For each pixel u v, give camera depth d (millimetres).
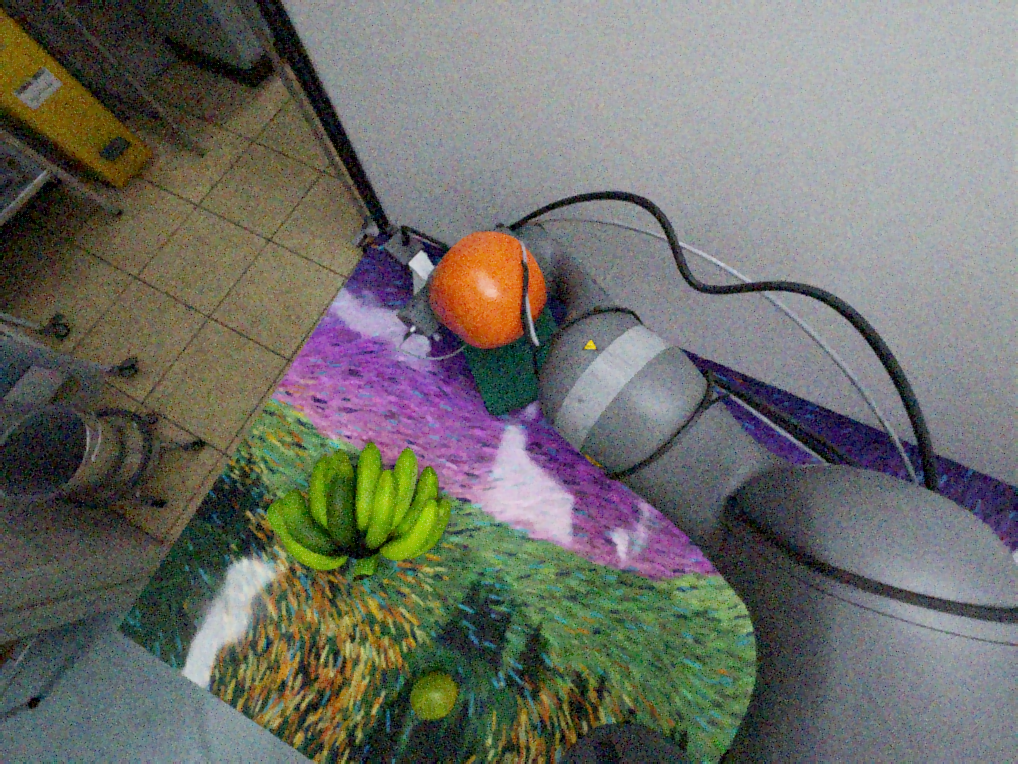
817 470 246
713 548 311
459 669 569
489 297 359
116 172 1674
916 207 318
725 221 414
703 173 376
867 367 521
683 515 326
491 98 406
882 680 174
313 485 584
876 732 175
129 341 1513
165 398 1445
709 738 539
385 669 572
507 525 623
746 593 252
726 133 333
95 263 1617
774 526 234
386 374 699
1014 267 326
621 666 565
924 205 314
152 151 1765
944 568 176
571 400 316
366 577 550
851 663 182
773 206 374
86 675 1201
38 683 1198
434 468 651
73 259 1625
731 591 588
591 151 410
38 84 1367
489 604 592
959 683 163
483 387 653
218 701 1172
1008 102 241
